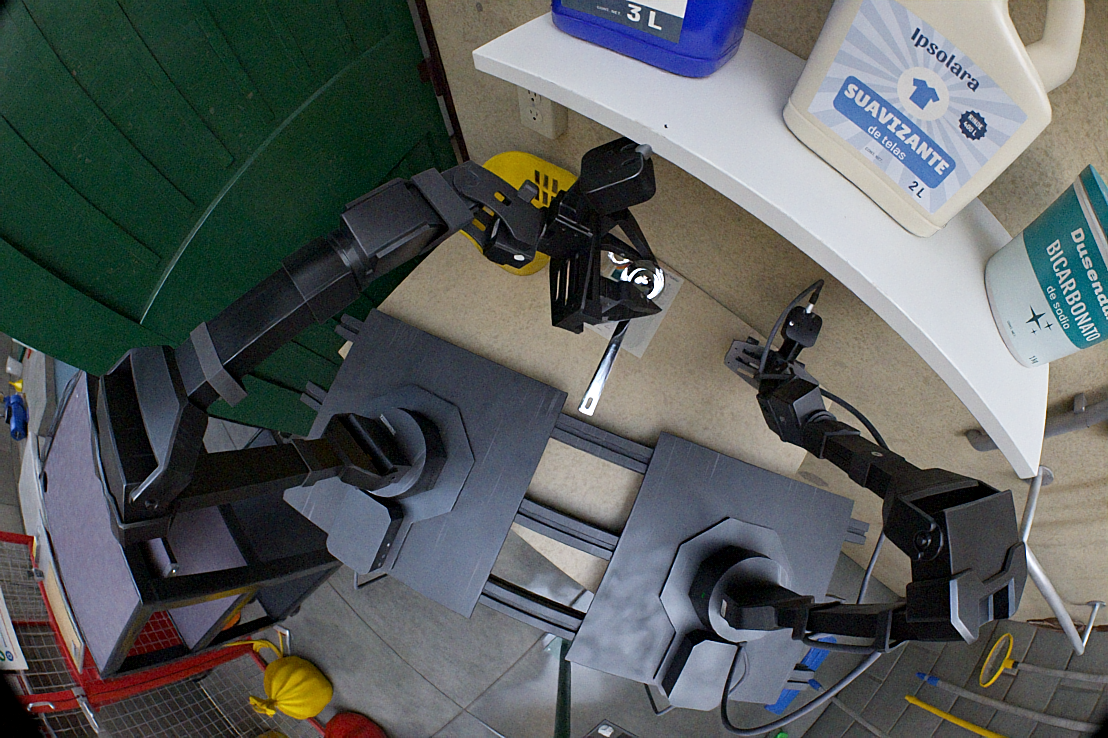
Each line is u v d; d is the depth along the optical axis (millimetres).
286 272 204
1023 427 144
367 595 1227
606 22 221
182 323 421
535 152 704
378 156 681
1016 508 354
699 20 185
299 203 562
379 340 609
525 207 278
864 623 183
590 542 515
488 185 263
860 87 149
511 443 554
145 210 300
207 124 335
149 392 138
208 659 773
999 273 164
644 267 397
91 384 458
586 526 518
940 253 188
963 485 161
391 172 759
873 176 182
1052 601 187
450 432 550
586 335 659
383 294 952
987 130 101
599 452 554
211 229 415
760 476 530
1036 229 125
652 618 463
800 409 335
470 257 713
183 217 368
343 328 623
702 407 615
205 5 218
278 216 532
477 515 518
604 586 482
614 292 315
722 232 543
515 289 689
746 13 199
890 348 442
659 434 601
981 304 176
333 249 214
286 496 516
